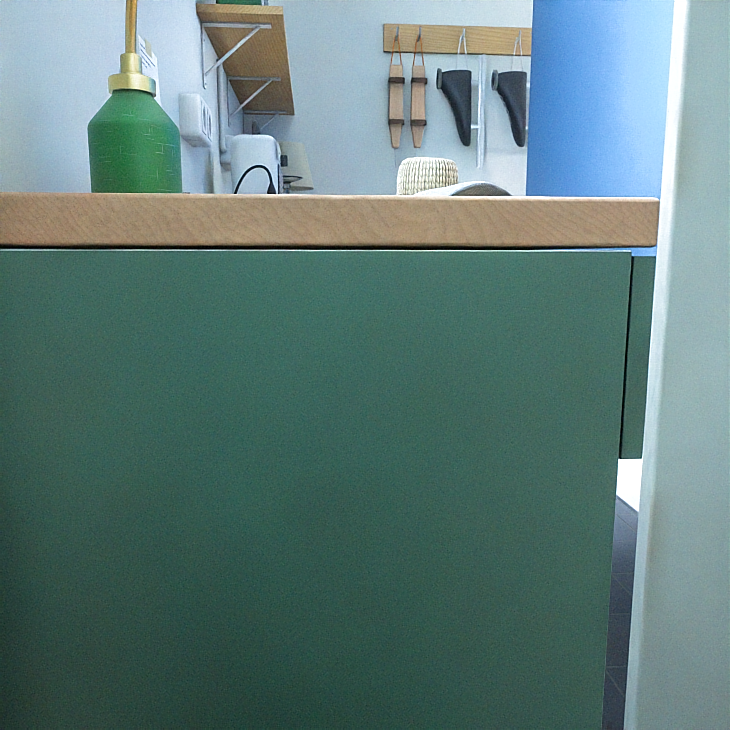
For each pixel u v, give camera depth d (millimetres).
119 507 485
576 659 536
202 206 456
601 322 493
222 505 491
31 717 505
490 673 532
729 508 267
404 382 488
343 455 493
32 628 494
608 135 1622
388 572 510
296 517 497
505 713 538
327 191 2608
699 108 249
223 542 496
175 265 461
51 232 451
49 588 490
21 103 569
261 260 465
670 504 273
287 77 1996
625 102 1530
